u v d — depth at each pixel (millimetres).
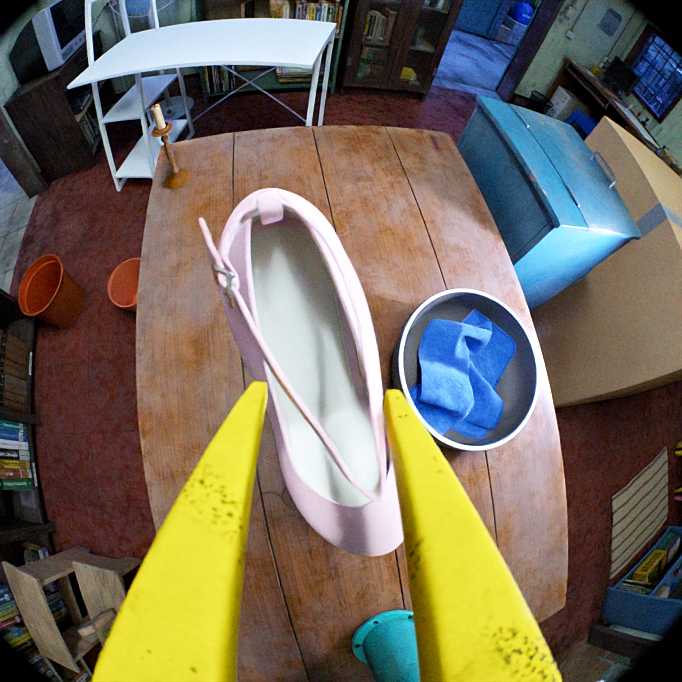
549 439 497
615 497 1185
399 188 620
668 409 1415
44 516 880
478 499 454
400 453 87
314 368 201
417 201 615
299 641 352
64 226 1303
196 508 62
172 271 511
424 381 451
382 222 586
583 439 1278
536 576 413
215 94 1610
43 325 1140
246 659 327
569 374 1071
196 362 472
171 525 57
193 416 448
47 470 955
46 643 334
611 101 1283
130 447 1061
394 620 369
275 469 440
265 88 1661
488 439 451
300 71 1608
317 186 596
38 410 1025
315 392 214
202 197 563
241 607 363
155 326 480
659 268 622
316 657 343
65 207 1339
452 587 50
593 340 946
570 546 1100
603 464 1248
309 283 177
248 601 369
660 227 592
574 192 524
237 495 68
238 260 122
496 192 651
